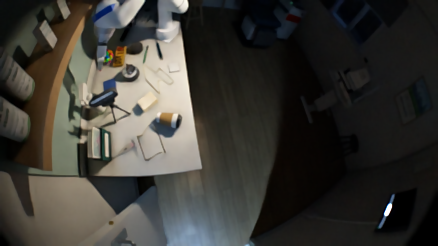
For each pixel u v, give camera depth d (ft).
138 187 3.695
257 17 5.851
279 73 7.015
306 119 6.089
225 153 4.771
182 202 3.766
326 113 6.589
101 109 1.827
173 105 2.250
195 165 1.911
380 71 3.434
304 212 3.824
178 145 1.994
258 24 6.167
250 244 3.154
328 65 6.753
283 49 8.089
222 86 5.952
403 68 2.051
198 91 5.641
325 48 6.752
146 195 2.571
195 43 6.762
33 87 0.533
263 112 5.782
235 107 5.638
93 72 2.120
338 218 2.224
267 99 6.115
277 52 7.787
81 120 1.626
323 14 6.225
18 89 0.377
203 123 5.114
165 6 2.134
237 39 7.505
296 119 5.965
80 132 1.548
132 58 2.486
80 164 1.354
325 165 5.142
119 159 1.711
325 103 5.603
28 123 0.424
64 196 0.825
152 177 3.954
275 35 6.460
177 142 2.011
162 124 2.083
